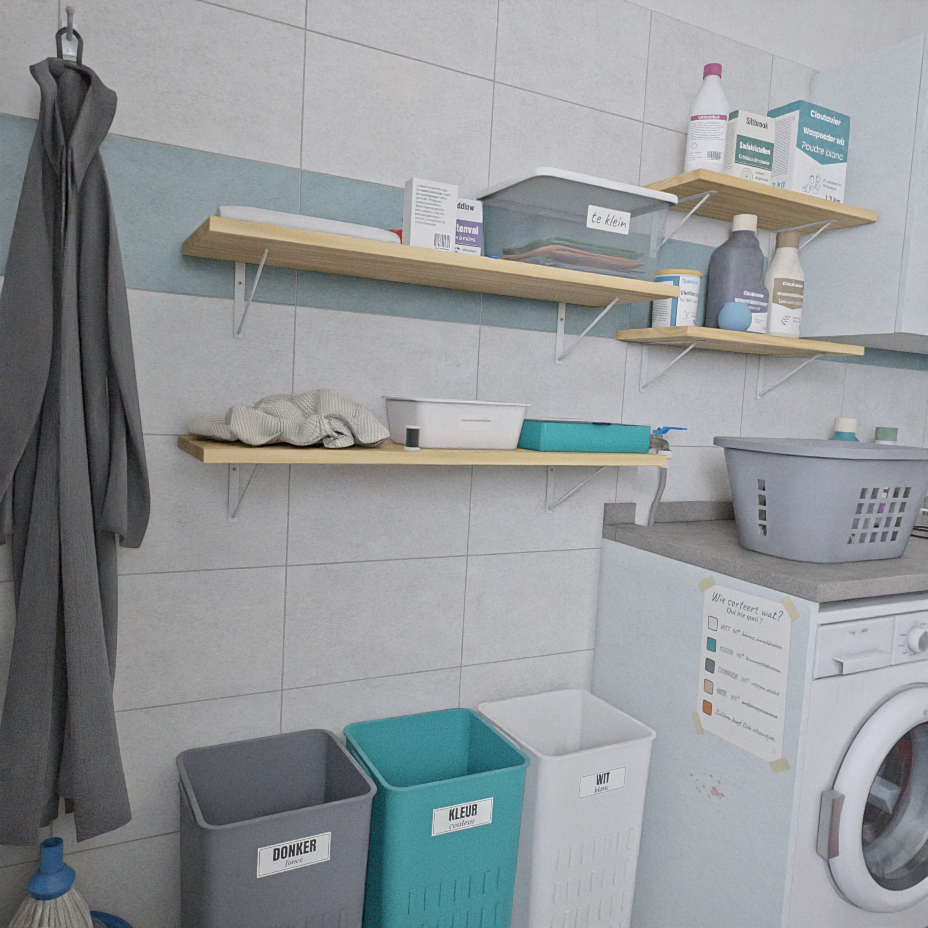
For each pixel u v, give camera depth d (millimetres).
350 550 1566
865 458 1444
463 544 1687
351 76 1468
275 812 1514
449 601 1686
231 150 1381
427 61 1535
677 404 1932
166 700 1428
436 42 1539
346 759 1442
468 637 1718
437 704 1698
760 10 1928
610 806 1568
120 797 1224
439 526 1655
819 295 2005
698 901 1578
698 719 1580
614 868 1597
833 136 1862
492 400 1684
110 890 1416
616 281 1475
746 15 1908
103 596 1294
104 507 1227
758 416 2070
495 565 1731
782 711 1400
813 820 1428
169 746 1439
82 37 1257
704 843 1565
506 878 1458
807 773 1405
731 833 1503
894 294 1826
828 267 1982
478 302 1643
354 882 1316
